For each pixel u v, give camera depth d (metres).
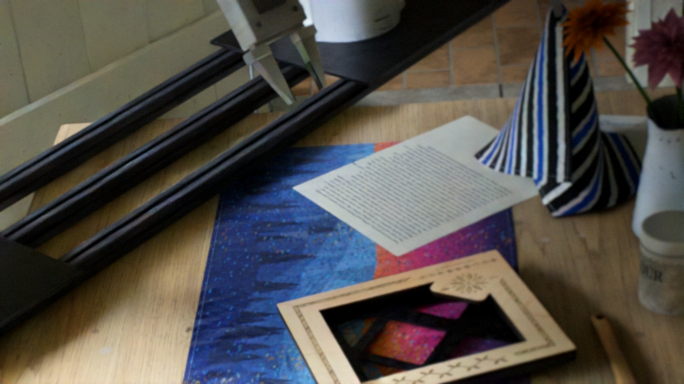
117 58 3.448
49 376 1.700
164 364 1.688
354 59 2.184
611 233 1.783
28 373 1.710
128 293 1.819
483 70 3.891
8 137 3.280
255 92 2.159
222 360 1.678
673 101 1.732
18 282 1.805
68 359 1.722
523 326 1.614
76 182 2.069
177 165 2.070
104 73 3.406
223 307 1.765
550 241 1.787
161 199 1.938
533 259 1.760
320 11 2.232
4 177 2.044
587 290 1.694
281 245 1.860
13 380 1.703
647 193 1.735
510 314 1.635
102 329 1.763
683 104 1.731
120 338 1.743
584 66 1.818
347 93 2.126
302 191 1.961
